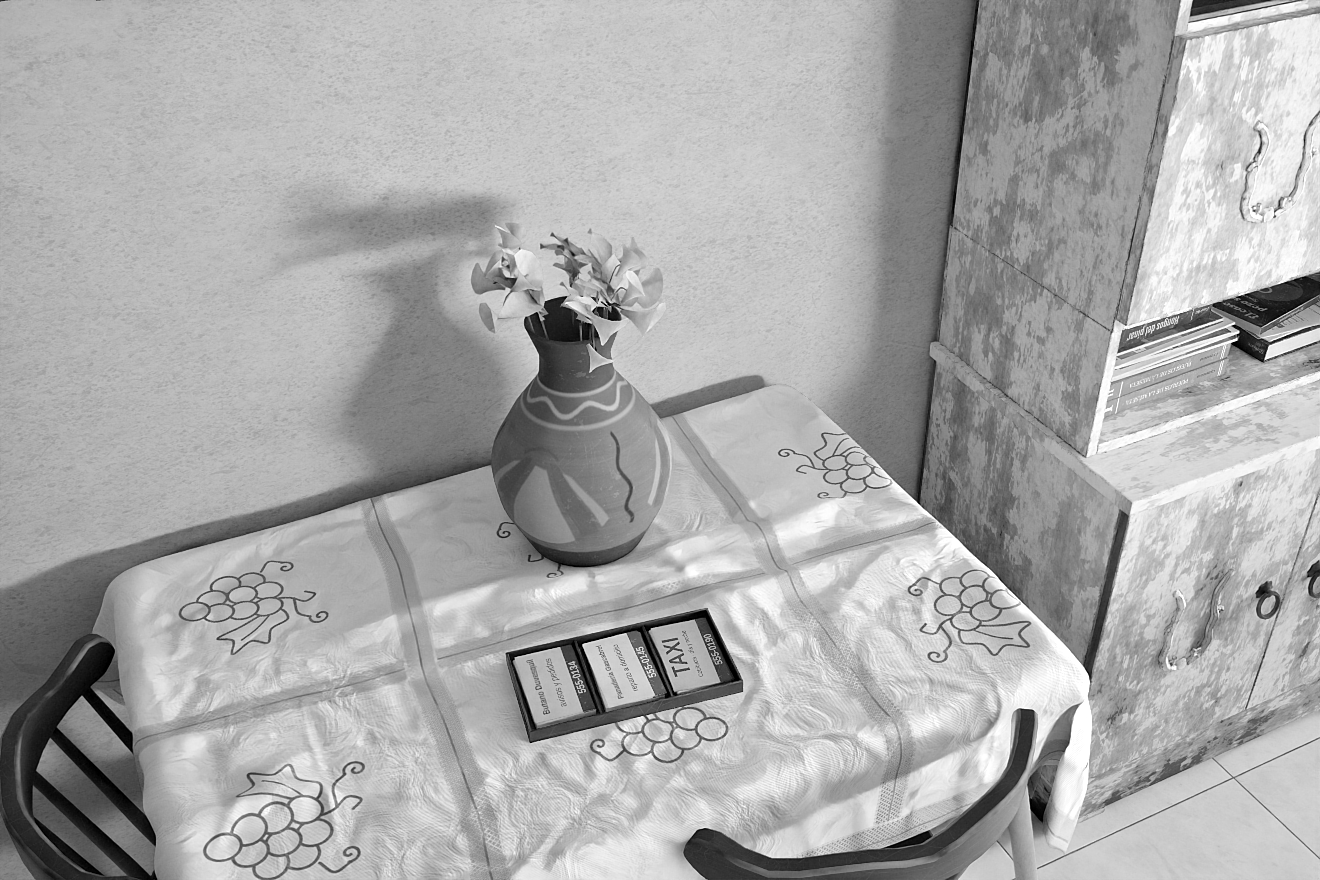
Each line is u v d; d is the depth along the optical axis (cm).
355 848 128.7
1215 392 192.3
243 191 149.6
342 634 152.7
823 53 173.9
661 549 162.9
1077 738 151.7
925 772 142.3
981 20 178.3
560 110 161.6
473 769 136.6
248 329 158.7
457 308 169.8
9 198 139.1
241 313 157.2
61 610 167.5
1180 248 165.2
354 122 151.1
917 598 156.6
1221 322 194.2
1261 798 225.6
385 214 158.7
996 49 177.1
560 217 169.4
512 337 175.8
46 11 131.5
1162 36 150.1
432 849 128.4
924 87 184.0
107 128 139.7
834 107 179.1
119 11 134.4
